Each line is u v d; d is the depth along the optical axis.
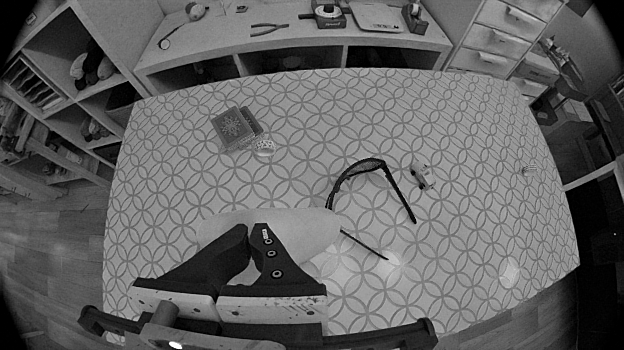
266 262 0.106
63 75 0.471
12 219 1.057
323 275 0.348
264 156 0.418
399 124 0.450
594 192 0.945
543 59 0.602
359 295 0.336
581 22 0.527
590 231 0.843
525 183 0.404
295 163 0.417
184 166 0.416
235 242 0.122
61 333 0.785
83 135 0.810
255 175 0.409
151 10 0.587
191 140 0.437
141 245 0.358
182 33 0.607
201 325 0.073
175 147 0.432
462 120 0.460
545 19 0.378
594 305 0.651
